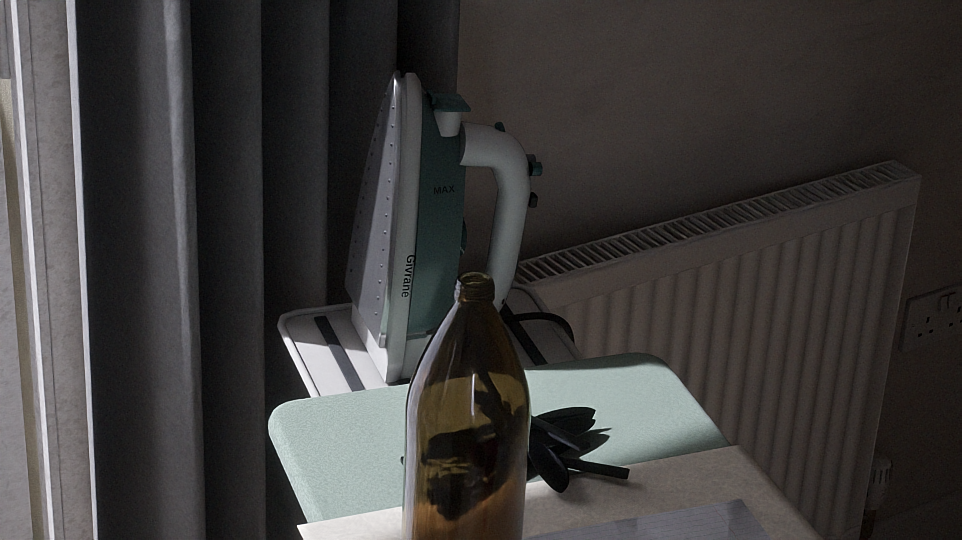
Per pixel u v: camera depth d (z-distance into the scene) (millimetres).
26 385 2600
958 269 2827
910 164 2665
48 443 2214
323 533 1568
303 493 1622
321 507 1599
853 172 2549
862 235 2543
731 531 1595
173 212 1846
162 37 1765
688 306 2409
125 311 1966
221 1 1805
